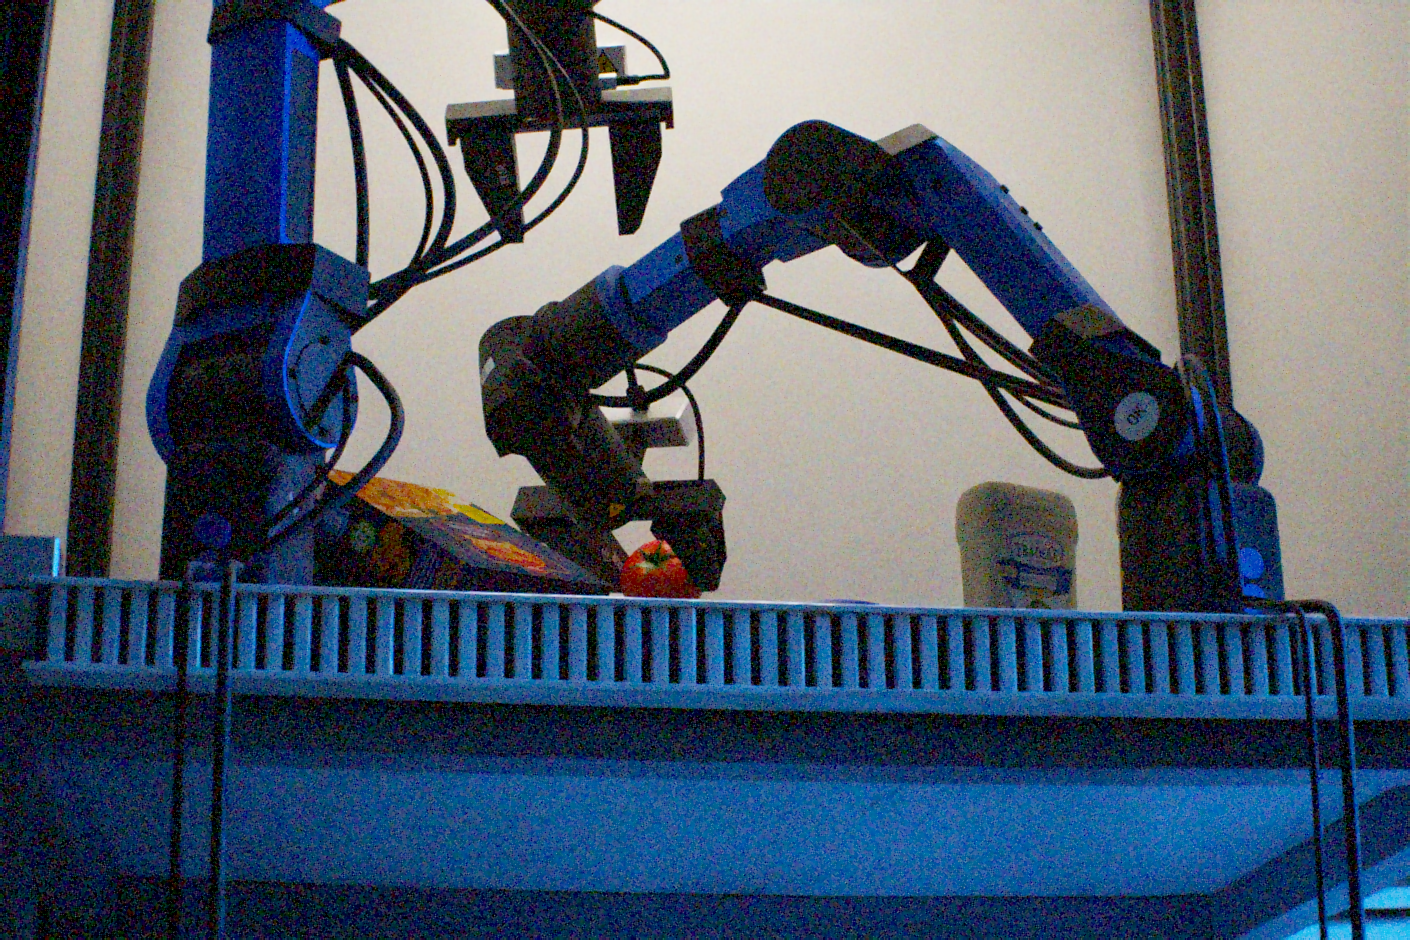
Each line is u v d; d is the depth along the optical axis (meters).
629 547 1.903
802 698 1.219
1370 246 1.707
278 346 1.295
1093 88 2.084
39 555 1.217
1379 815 1.526
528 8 1.680
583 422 1.701
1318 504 1.790
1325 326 1.787
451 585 1.369
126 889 1.721
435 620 1.202
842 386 1.968
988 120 2.060
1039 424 1.981
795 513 1.930
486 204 1.766
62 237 1.706
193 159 1.955
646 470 1.924
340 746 1.217
